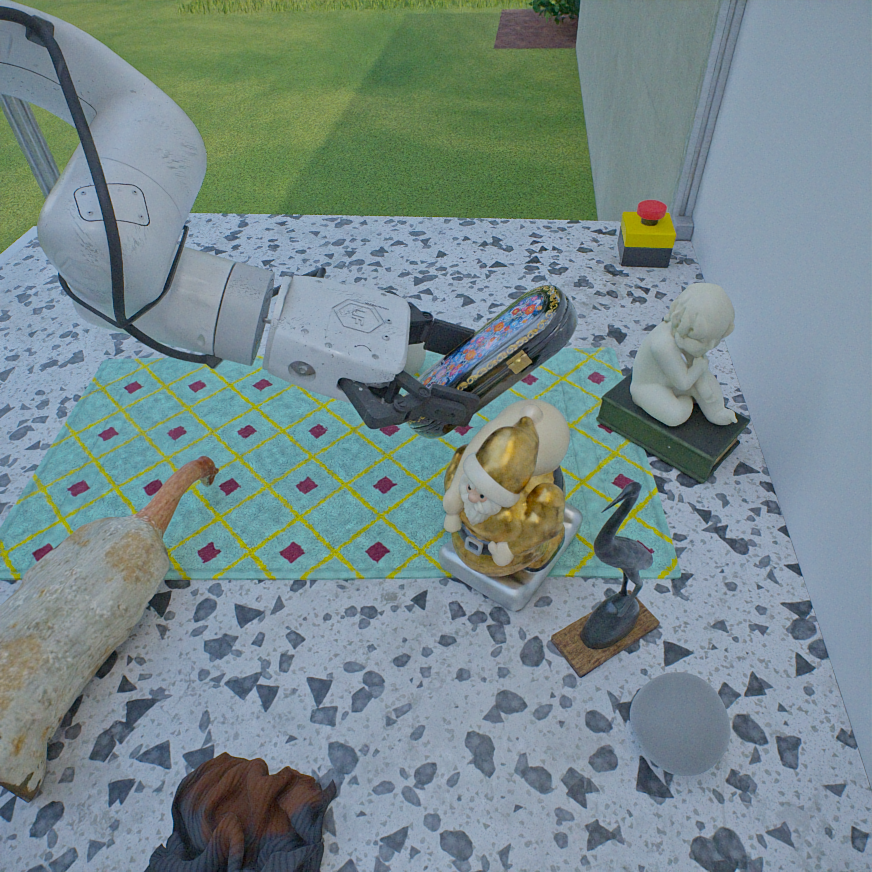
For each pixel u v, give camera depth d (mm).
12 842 423
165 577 566
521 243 977
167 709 485
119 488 644
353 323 478
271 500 625
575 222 1019
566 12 5083
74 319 874
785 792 429
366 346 465
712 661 497
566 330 481
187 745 466
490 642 515
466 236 999
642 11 2002
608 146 2651
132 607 494
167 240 392
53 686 442
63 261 366
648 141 1794
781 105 647
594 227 1005
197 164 421
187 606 549
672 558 561
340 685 494
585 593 544
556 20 5137
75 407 736
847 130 511
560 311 477
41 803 440
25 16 337
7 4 341
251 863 408
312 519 607
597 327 815
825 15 558
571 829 419
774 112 664
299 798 417
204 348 466
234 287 449
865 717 440
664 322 594
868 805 421
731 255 778
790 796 427
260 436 690
